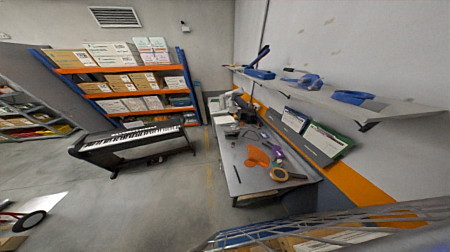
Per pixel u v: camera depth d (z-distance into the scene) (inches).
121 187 56.72
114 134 54.20
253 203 48.86
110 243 39.22
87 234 41.45
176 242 38.99
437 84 11.69
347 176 21.50
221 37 72.94
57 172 65.65
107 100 75.89
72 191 55.61
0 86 71.26
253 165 32.51
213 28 69.02
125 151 79.61
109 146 50.26
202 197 51.55
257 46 46.21
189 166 66.85
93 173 64.39
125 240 39.78
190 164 68.11
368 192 18.79
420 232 4.20
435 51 11.51
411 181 14.33
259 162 33.01
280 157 34.01
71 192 55.19
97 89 69.79
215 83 95.73
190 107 90.05
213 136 92.39
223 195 52.07
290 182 28.05
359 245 4.03
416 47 12.48
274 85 23.63
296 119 29.86
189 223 43.45
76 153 46.04
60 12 55.64
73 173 64.75
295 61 28.83
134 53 62.51
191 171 63.80
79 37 63.04
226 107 76.14
